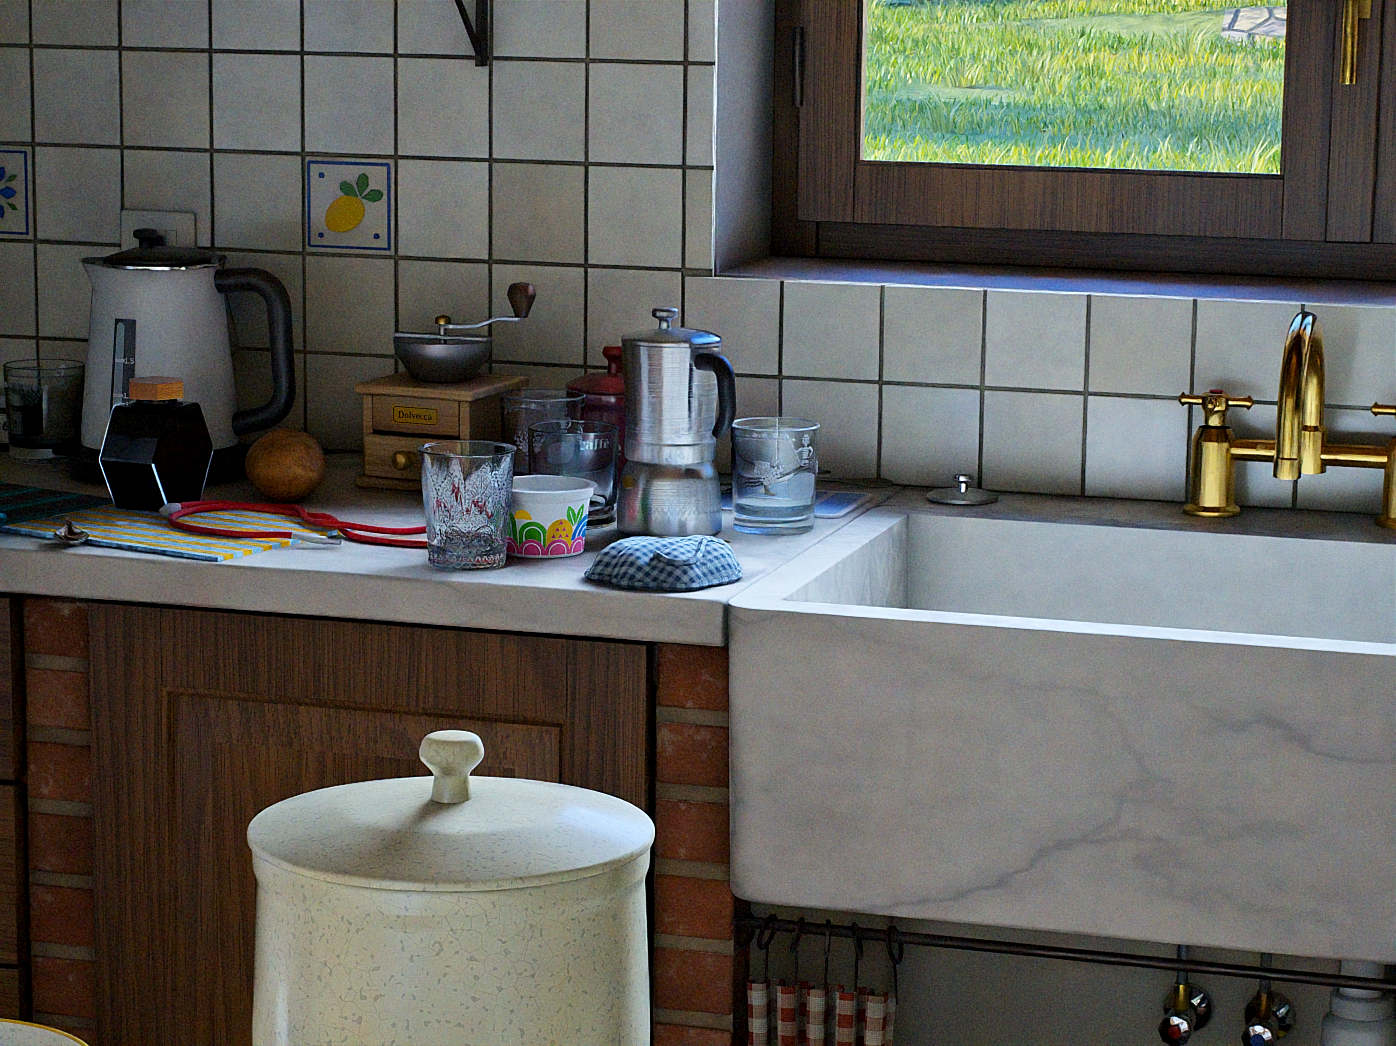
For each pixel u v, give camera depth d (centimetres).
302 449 327.9
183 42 358.4
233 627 301.6
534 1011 136.3
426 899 134.5
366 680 298.7
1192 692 273.6
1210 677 272.9
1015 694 277.9
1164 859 276.7
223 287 340.2
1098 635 275.0
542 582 292.7
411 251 354.6
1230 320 331.2
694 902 295.0
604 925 138.2
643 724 291.8
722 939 294.9
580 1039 137.7
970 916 282.4
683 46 342.7
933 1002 351.1
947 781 280.9
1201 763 274.4
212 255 340.7
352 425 359.8
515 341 352.9
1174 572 321.8
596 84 345.9
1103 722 276.2
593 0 344.6
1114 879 278.2
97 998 311.6
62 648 308.7
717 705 291.4
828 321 342.9
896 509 330.4
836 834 284.6
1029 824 279.5
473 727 297.3
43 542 308.1
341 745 300.7
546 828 139.0
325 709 301.1
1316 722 271.1
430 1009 135.3
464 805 141.0
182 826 307.1
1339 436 330.0
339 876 135.1
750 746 285.5
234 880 305.7
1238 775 273.7
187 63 358.5
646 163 345.8
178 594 300.8
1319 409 325.1
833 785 283.9
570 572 297.2
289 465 326.6
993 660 277.9
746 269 351.8
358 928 135.6
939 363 340.3
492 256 352.2
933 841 282.2
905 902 283.9
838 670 281.9
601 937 138.1
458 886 134.2
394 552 305.4
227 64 357.3
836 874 285.2
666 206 345.9
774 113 362.8
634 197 346.7
